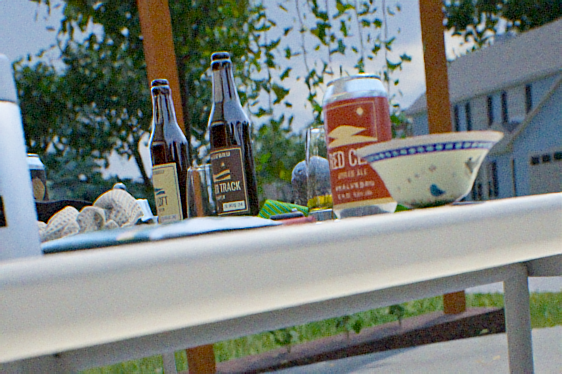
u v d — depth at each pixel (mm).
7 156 510
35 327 390
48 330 395
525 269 743
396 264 525
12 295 382
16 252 516
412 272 537
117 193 827
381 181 731
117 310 414
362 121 717
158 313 429
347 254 500
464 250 561
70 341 405
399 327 6077
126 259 418
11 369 452
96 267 408
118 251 422
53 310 394
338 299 618
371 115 719
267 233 474
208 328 552
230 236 462
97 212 786
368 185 727
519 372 755
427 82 6218
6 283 382
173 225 517
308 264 483
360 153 635
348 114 717
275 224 604
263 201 5319
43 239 745
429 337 5945
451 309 6454
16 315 384
